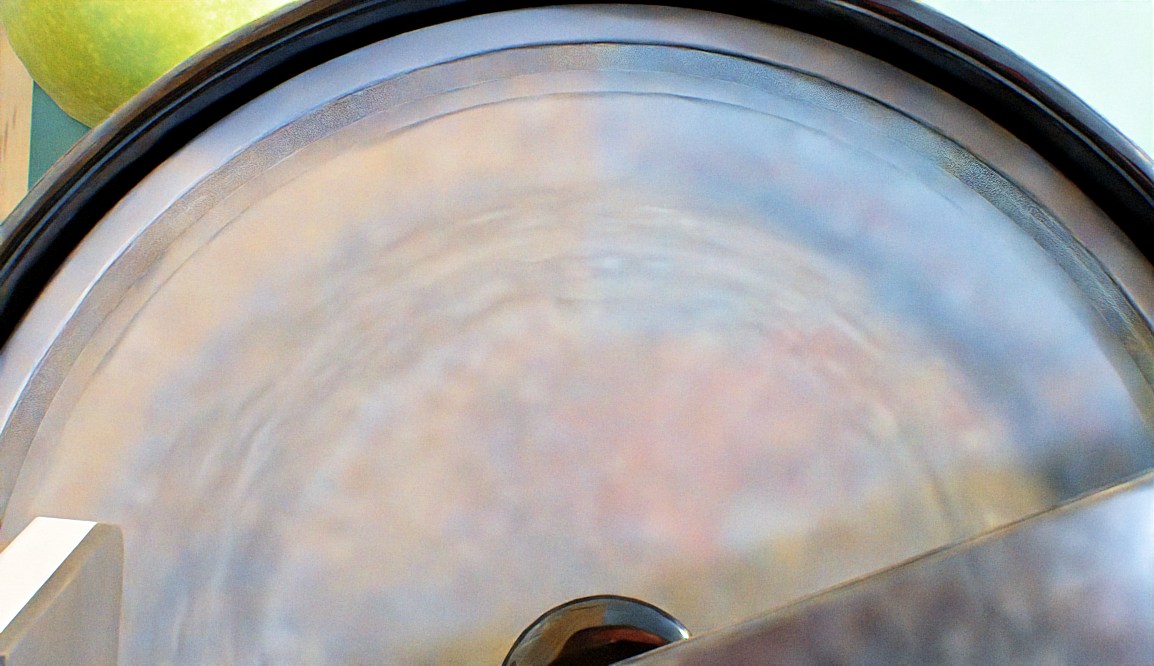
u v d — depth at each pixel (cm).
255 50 20.4
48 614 15.1
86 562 16.2
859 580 15.2
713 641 15.0
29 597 15.2
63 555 16.2
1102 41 37.0
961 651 15.1
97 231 21.0
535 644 19.7
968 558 15.2
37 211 20.2
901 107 21.1
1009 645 15.2
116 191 21.1
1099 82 37.0
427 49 21.1
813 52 21.1
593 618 19.7
